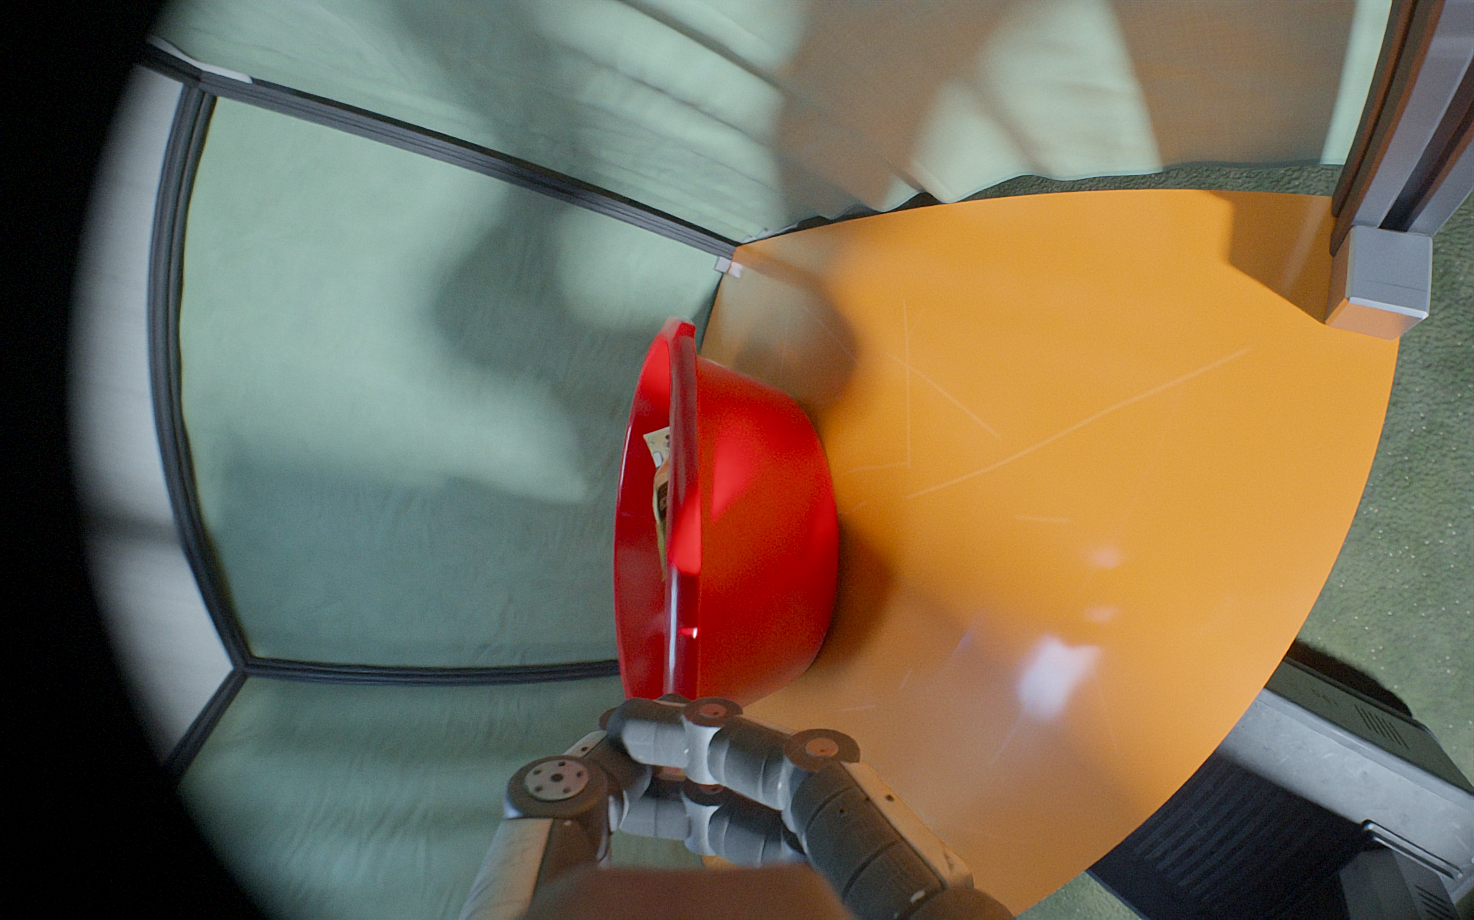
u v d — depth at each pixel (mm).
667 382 377
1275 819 166
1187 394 119
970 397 203
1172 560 110
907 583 208
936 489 208
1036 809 110
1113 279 150
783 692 281
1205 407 113
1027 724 131
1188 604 101
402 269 331
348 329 291
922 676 182
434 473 424
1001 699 144
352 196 247
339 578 295
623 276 593
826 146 230
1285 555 79
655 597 367
